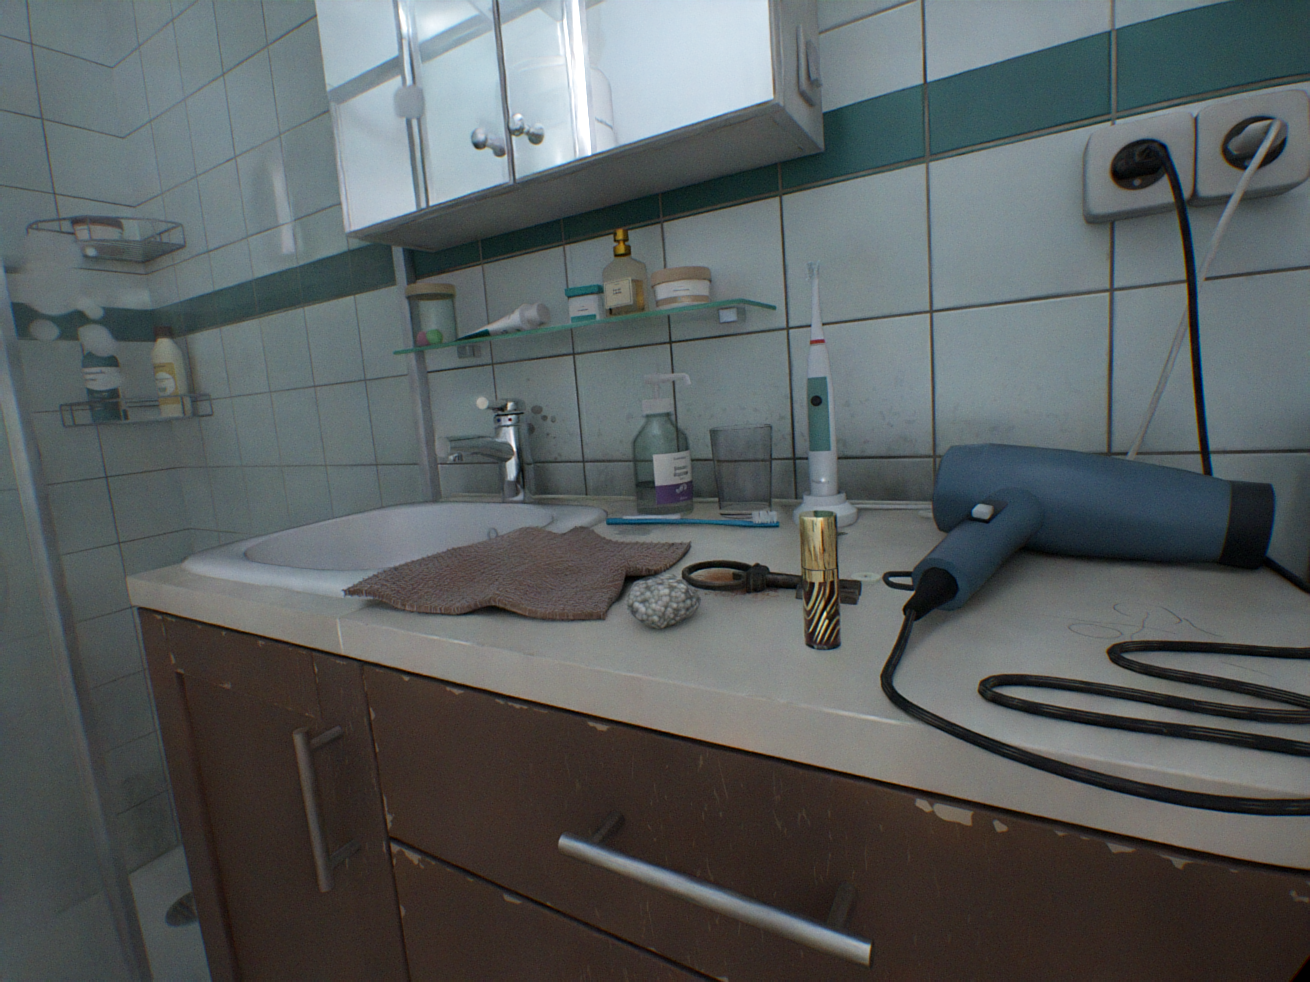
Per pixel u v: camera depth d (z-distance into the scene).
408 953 0.499
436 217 0.806
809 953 0.314
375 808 0.490
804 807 0.303
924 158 0.634
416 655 0.432
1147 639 0.328
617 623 0.417
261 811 0.606
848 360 0.701
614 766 0.360
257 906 0.644
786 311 0.727
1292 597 0.363
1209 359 0.547
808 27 0.631
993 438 0.640
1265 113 0.477
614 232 0.745
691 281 0.681
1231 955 0.224
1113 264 0.570
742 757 0.316
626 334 0.838
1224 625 0.336
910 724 0.270
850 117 0.662
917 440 0.677
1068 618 0.363
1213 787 0.219
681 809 0.340
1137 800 0.231
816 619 0.348
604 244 0.834
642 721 0.342
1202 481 0.417
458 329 0.988
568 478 0.923
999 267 0.615
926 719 0.266
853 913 0.298
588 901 0.387
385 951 0.516
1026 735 0.254
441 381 1.024
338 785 0.513
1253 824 0.214
